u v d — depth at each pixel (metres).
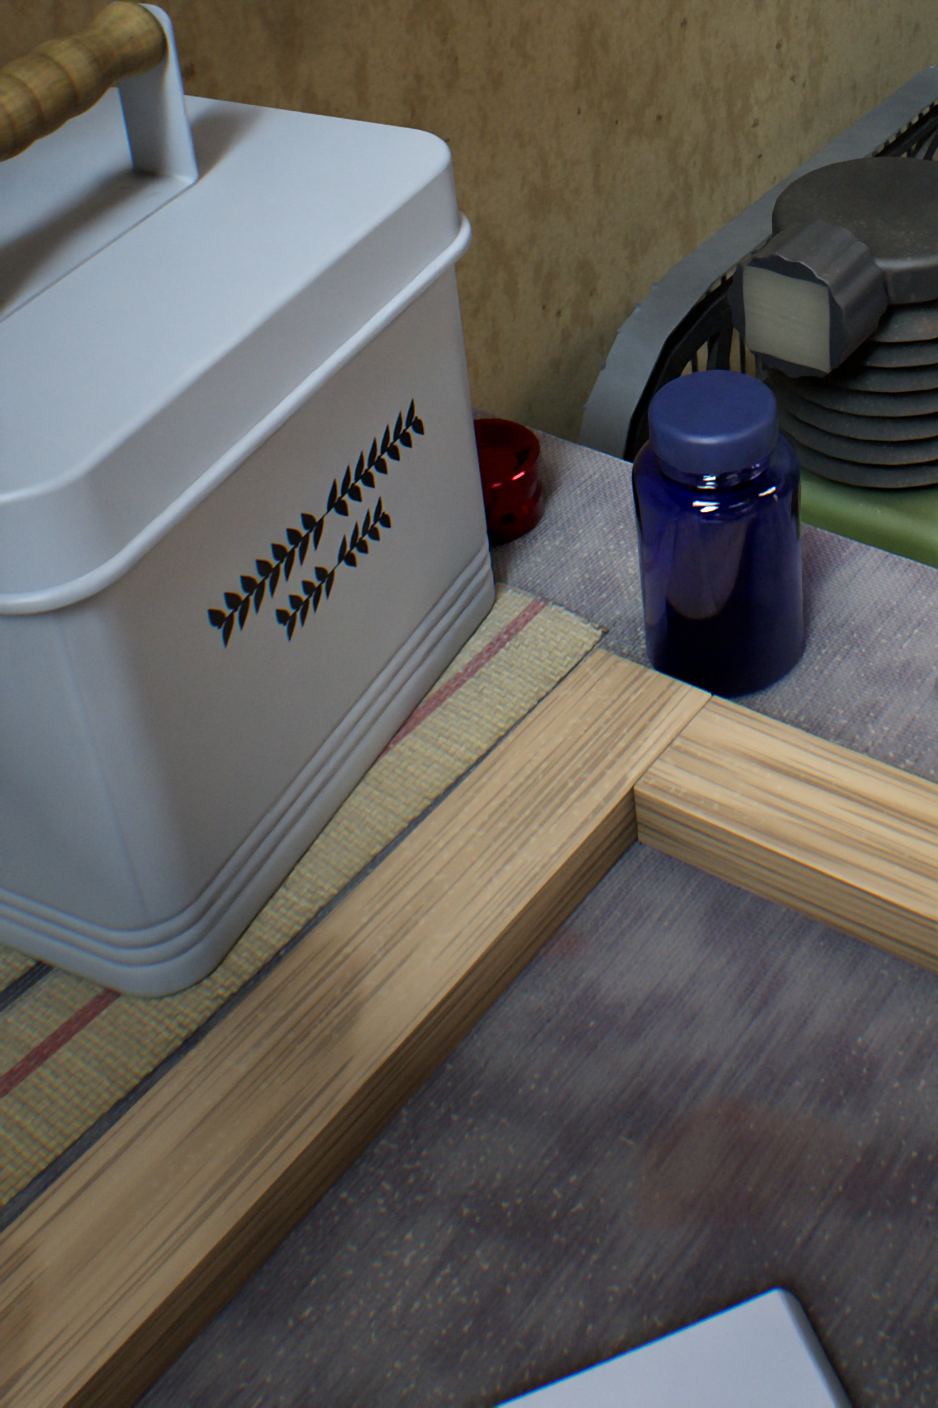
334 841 0.516
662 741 0.523
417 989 0.442
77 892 0.447
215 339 0.444
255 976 0.473
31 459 0.397
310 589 0.498
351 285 0.494
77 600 0.398
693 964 0.476
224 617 0.459
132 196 0.516
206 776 0.458
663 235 1.138
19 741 0.425
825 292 0.826
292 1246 0.399
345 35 0.843
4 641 0.408
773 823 0.493
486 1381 0.369
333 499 0.504
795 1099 0.437
